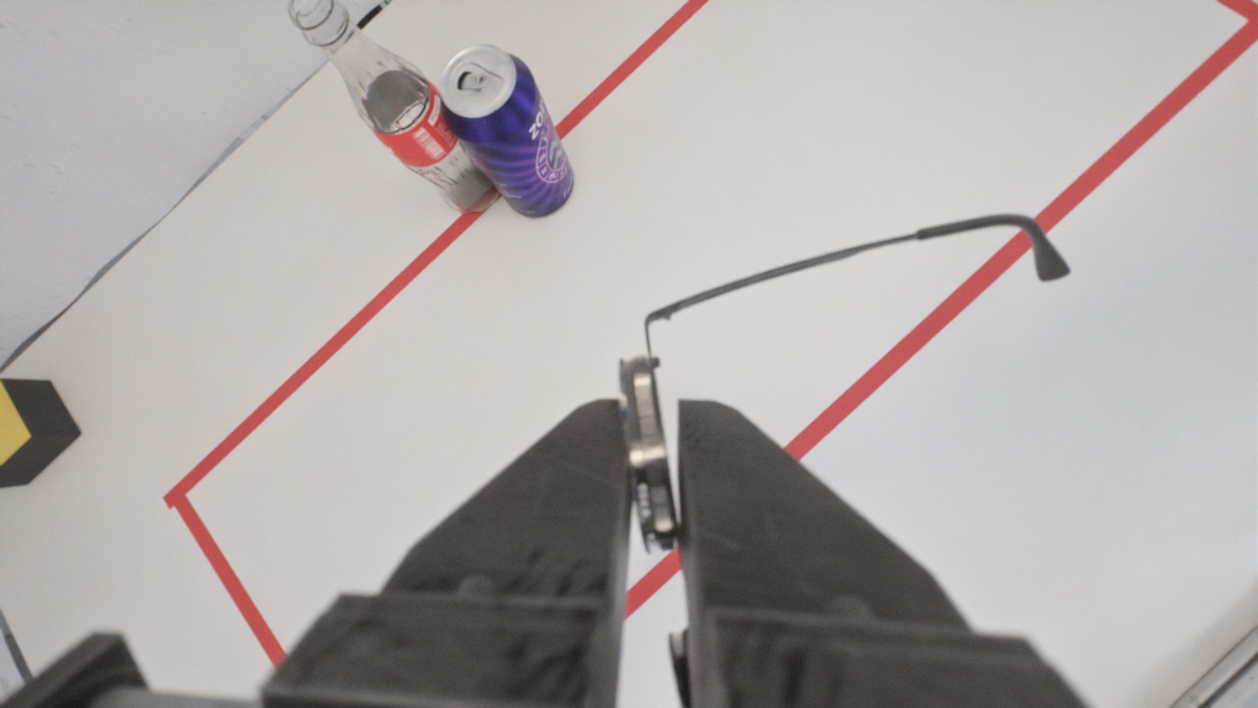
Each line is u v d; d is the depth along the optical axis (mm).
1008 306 304
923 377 305
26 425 366
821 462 306
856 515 75
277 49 383
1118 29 319
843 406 309
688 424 107
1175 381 284
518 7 393
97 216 382
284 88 410
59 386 405
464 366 353
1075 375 292
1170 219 297
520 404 342
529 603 53
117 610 365
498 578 65
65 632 369
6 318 393
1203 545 270
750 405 318
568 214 359
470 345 355
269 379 376
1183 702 258
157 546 368
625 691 303
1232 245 290
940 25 338
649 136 358
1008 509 287
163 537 369
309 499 355
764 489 82
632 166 357
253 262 394
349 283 378
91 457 389
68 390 403
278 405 371
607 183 358
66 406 401
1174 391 283
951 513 291
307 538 351
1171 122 306
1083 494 282
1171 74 310
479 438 343
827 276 323
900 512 295
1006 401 296
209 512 366
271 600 348
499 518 77
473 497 83
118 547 373
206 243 404
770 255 331
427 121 266
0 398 364
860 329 315
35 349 415
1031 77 323
